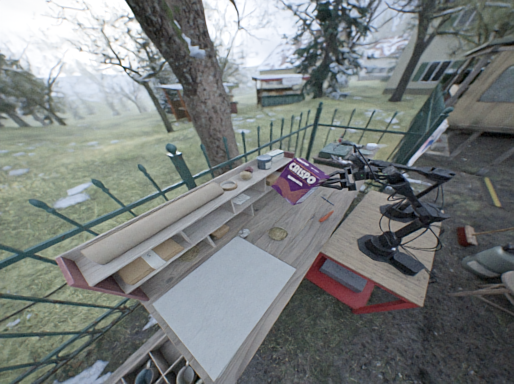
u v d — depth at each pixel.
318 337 1.139
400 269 0.823
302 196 0.662
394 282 0.781
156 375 0.809
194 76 1.723
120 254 0.508
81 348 1.093
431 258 0.873
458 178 2.701
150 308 0.668
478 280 1.404
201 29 1.612
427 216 0.597
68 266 0.471
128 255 0.532
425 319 1.199
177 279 0.761
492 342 1.083
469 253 1.610
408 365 1.016
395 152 3.564
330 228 0.977
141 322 1.247
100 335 1.157
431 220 0.619
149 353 0.837
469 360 1.024
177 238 0.767
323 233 0.949
